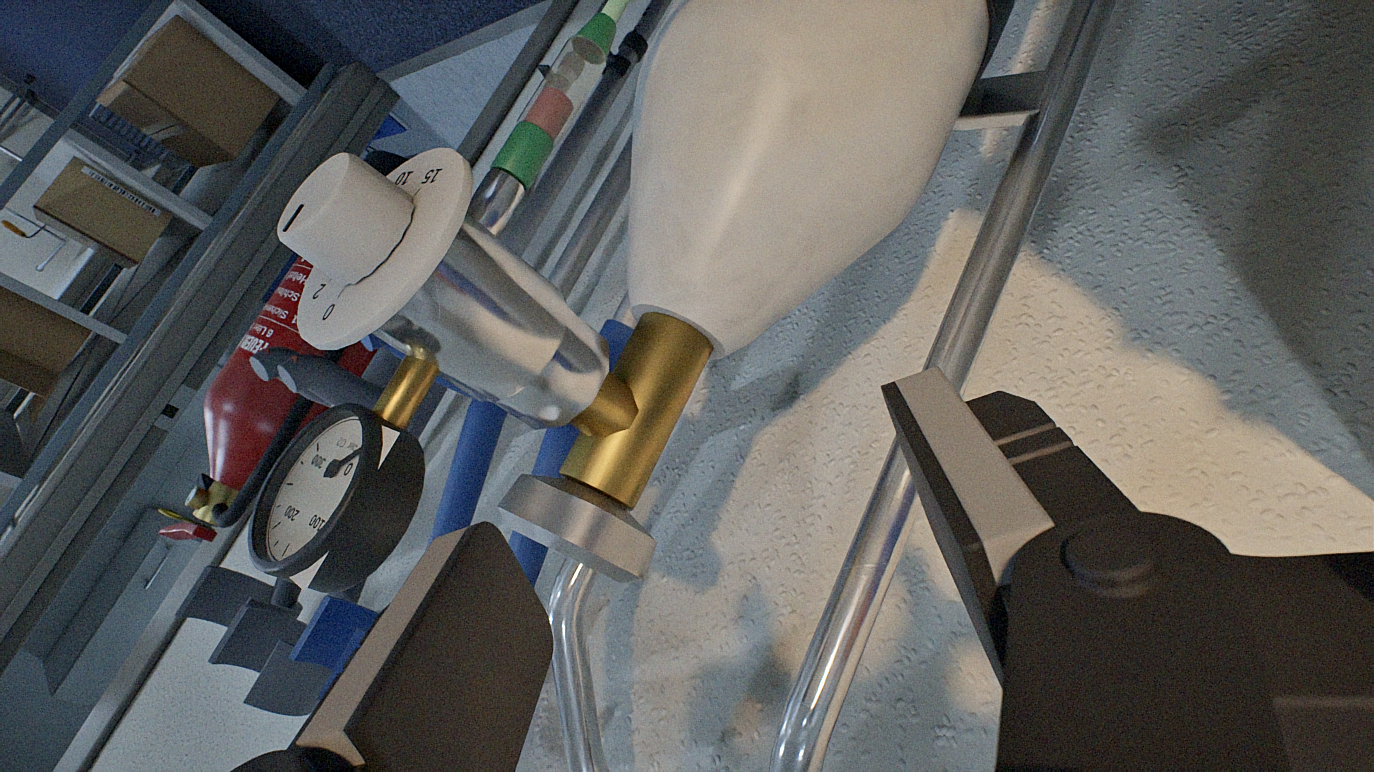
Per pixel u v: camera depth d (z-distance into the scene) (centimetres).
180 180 300.5
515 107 122.0
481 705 8.5
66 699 264.3
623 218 83.6
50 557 181.3
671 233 30.1
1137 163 48.1
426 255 20.3
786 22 28.5
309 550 20.5
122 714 97.0
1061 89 37.0
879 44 28.9
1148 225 45.5
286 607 77.4
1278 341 38.1
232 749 77.7
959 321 33.7
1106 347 43.3
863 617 30.0
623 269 78.4
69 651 273.7
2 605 177.4
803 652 45.2
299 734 7.7
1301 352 37.3
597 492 30.1
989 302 33.9
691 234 29.7
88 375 231.3
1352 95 42.0
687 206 29.8
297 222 20.7
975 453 6.7
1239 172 43.7
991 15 33.1
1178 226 44.3
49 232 403.3
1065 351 44.7
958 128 40.2
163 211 216.6
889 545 30.8
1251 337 39.0
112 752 93.9
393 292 20.3
